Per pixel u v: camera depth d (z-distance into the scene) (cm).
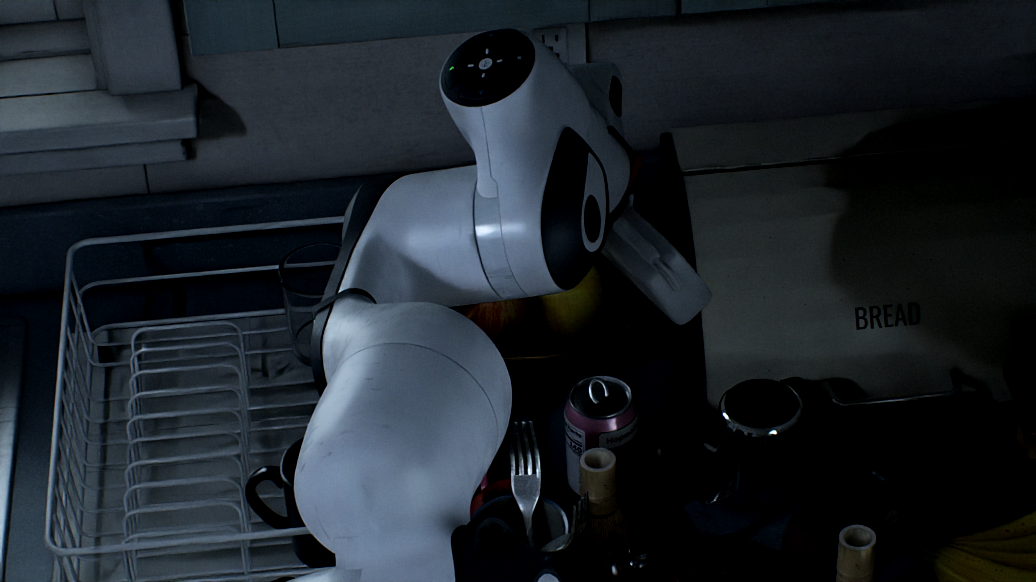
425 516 149.2
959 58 253.9
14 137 242.8
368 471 148.3
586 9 208.2
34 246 256.1
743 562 222.4
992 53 253.9
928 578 224.2
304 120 252.1
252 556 229.3
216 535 213.7
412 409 151.1
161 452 240.3
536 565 147.5
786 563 226.4
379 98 251.2
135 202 254.5
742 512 231.5
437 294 179.8
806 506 224.6
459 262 177.4
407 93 251.1
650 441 234.8
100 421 240.6
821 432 239.1
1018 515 229.6
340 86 250.0
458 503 151.3
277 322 254.0
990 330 236.4
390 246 178.2
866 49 252.4
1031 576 217.9
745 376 236.3
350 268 174.4
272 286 259.4
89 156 250.6
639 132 256.3
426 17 207.5
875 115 246.4
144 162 251.6
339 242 258.9
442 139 254.9
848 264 235.9
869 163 241.3
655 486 234.6
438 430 151.1
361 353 156.5
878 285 235.6
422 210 178.3
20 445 242.9
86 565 229.4
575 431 226.6
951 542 220.8
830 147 242.8
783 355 235.8
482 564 146.1
